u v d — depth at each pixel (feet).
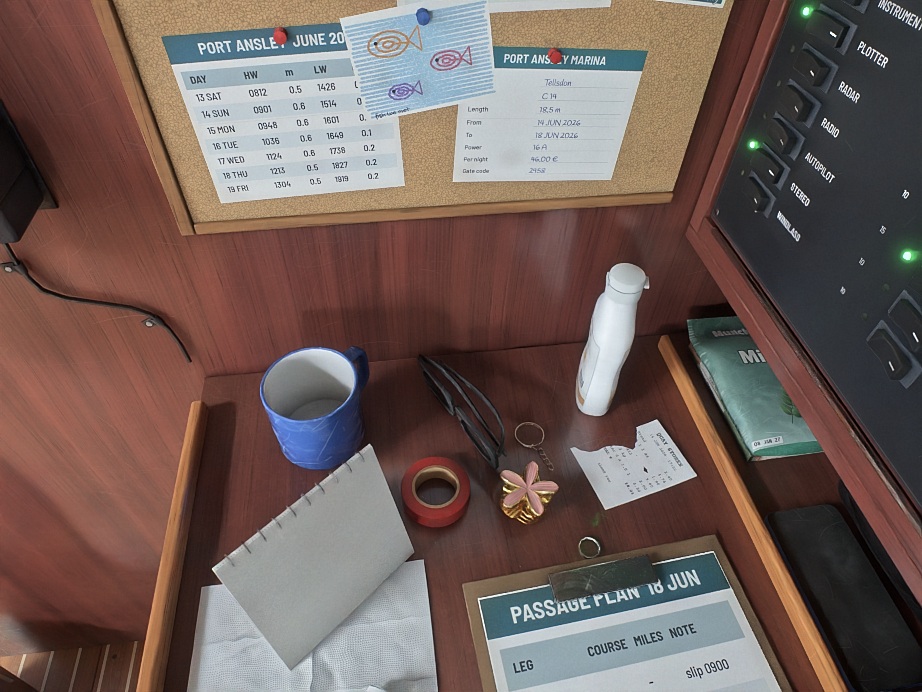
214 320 1.899
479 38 1.345
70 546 2.834
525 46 1.376
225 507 1.739
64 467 2.360
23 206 1.388
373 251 1.788
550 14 1.331
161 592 1.498
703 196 1.767
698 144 1.672
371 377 2.087
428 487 1.800
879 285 1.150
